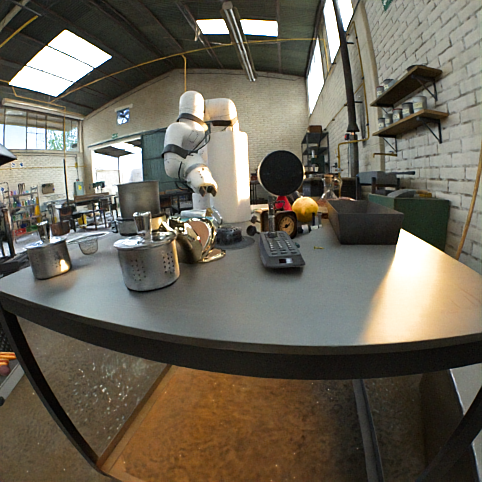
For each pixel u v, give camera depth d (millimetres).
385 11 1420
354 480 473
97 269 364
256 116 8440
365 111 2595
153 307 239
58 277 326
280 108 8276
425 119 1217
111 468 449
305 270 325
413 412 666
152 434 669
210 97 8414
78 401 753
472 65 757
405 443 551
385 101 1773
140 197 399
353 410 748
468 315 170
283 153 576
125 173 14477
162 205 4378
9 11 2046
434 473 202
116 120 8973
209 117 773
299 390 891
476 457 244
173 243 298
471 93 845
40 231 318
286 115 8315
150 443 629
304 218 666
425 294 224
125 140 9154
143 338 212
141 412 690
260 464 573
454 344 150
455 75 921
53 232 5298
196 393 892
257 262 370
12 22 2373
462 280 240
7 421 517
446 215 1253
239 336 189
